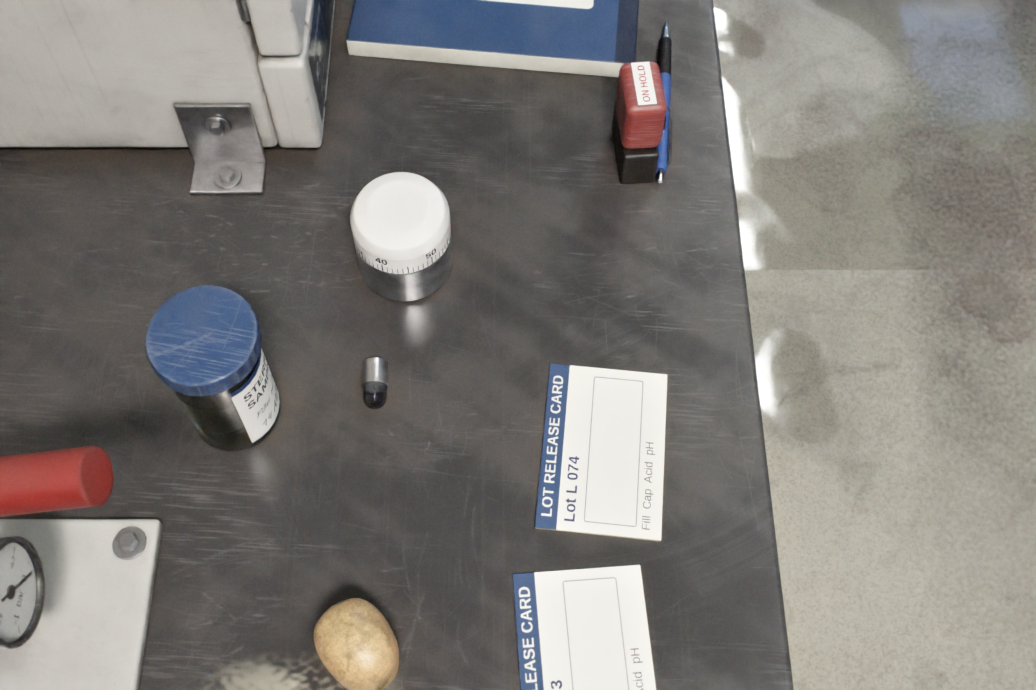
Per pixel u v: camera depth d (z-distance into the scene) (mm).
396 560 654
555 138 796
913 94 1978
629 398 700
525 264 748
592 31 822
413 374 710
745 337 723
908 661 1521
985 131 1940
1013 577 1575
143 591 634
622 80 732
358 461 682
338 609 594
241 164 780
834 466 1652
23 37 683
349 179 779
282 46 690
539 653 627
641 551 656
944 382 1716
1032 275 1805
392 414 697
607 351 718
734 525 664
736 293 738
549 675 621
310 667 625
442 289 739
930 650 1528
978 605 1556
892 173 1898
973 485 1638
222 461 682
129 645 620
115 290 737
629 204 770
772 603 642
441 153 790
